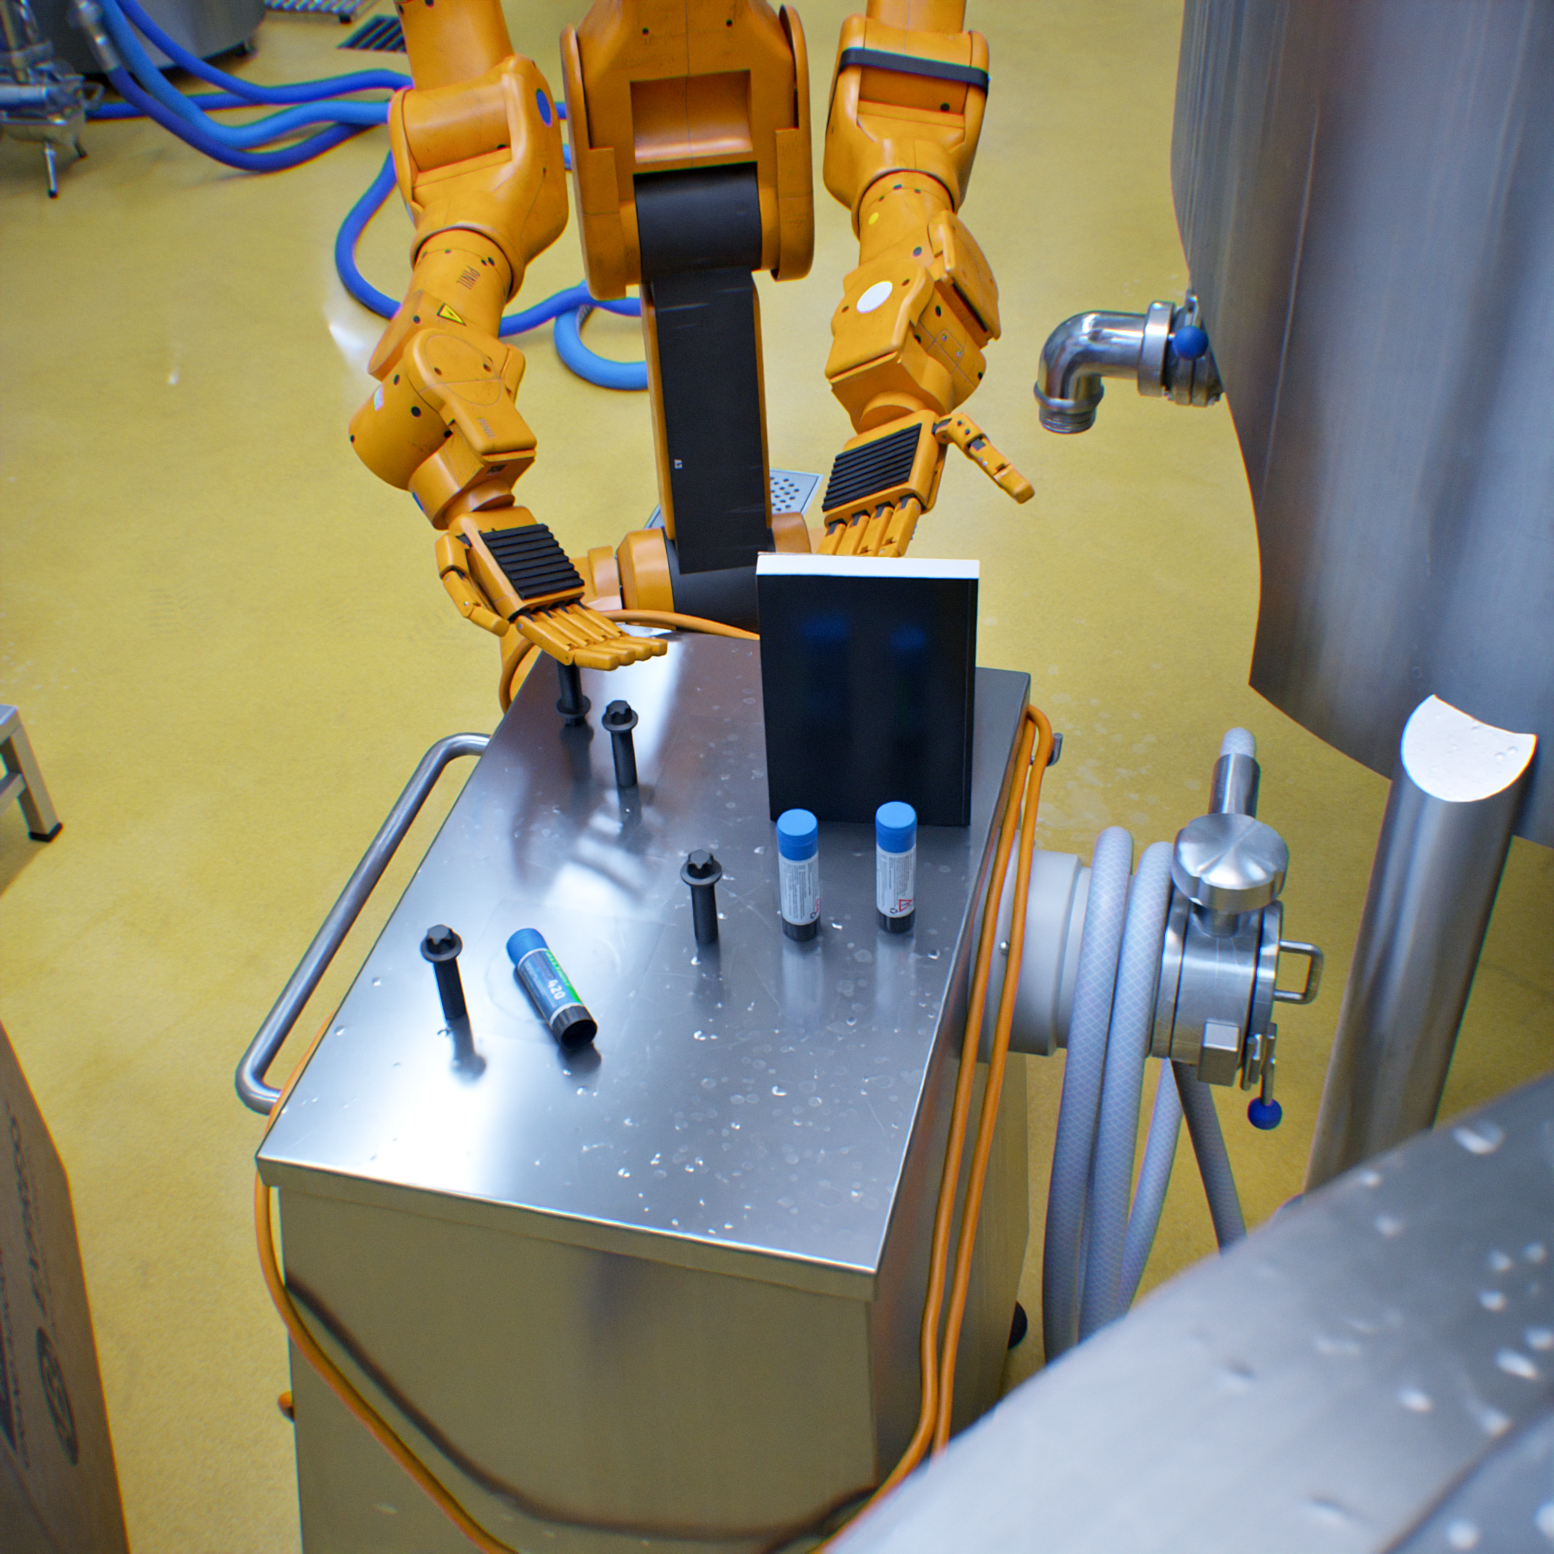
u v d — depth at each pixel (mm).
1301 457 1705
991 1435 338
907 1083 1203
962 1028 1392
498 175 1610
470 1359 1259
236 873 2657
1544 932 2473
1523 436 1511
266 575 3202
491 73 1625
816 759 1352
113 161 4527
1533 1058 2317
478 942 1311
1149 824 2657
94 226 4260
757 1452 1238
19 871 2678
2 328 3910
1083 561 3137
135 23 4302
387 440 1420
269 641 3062
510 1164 1168
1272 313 1679
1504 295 1465
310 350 3787
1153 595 3059
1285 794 2692
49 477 3466
